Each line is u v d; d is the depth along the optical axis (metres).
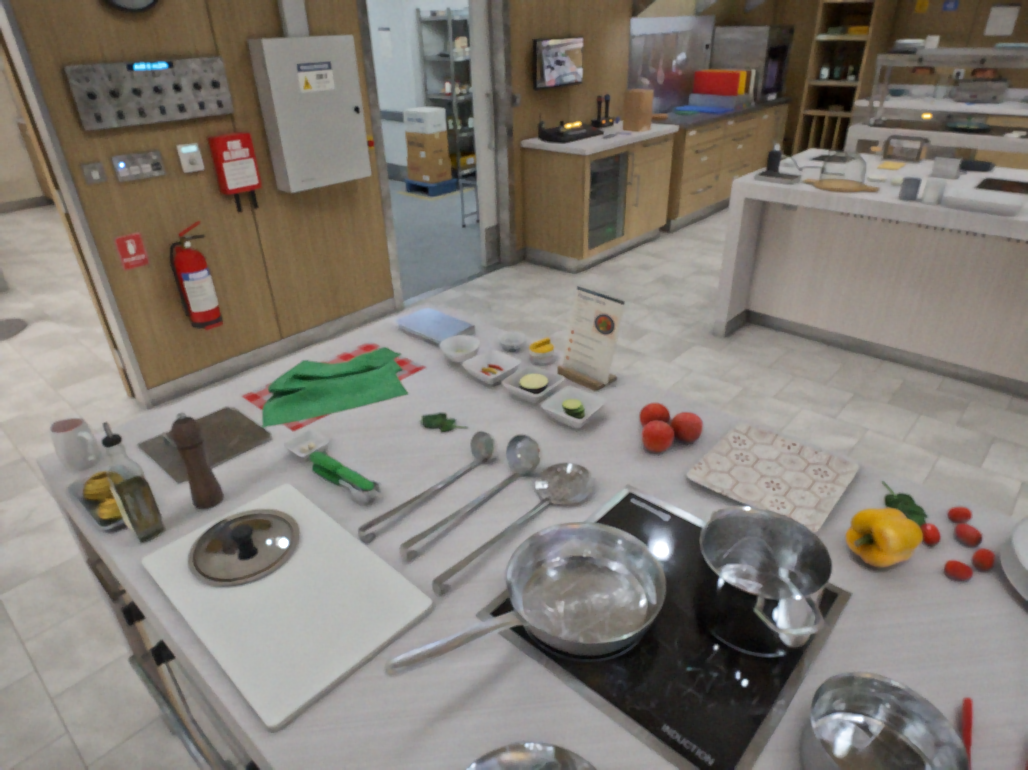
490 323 4.167
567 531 1.084
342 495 1.261
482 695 0.882
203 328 3.282
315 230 3.746
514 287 4.707
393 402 1.561
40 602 2.236
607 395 1.564
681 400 1.535
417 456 1.367
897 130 4.738
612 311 1.545
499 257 5.161
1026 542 1.027
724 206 6.418
